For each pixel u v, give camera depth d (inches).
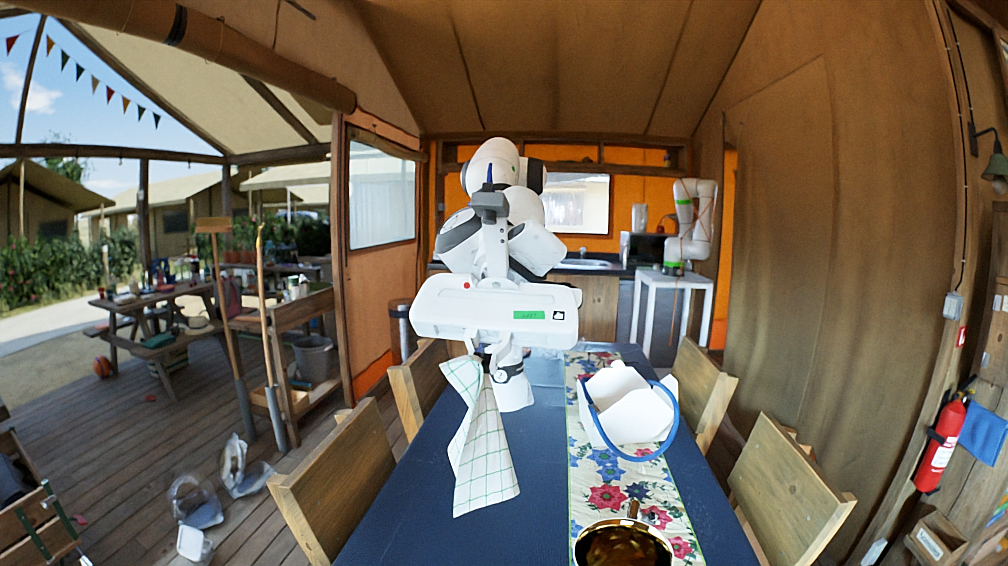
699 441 44.19
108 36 65.69
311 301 81.87
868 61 36.20
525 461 32.15
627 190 131.96
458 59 98.30
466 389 14.84
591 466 31.11
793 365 63.50
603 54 92.38
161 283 100.13
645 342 88.93
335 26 73.42
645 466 30.55
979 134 17.37
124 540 31.94
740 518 30.75
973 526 12.74
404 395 45.92
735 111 89.52
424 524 23.84
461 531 23.40
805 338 60.14
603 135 129.82
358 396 96.83
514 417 40.09
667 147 119.82
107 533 30.82
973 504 14.26
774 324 73.23
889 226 37.96
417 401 44.48
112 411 67.37
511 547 22.01
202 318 95.71
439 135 137.31
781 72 63.57
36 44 37.80
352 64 83.93
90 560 22.91
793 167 63.77
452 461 16.14
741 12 69.18
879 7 29.20
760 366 76.11
